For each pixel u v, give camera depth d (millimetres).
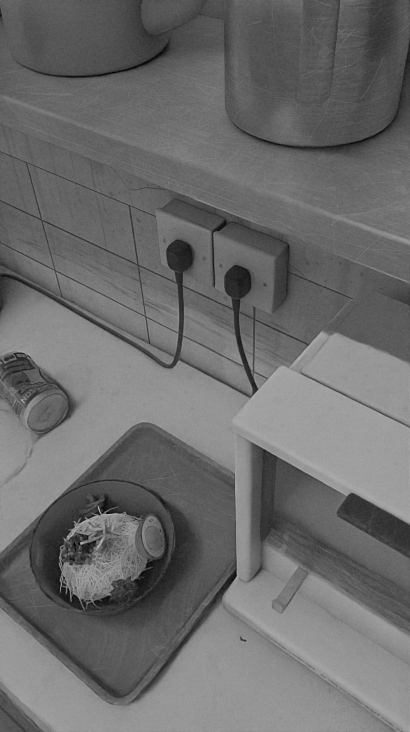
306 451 497
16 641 727
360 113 422
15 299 1127
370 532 454
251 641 717
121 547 724
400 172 415
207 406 947
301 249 724
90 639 723
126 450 894
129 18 507
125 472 872
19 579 774
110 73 532
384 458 490
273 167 424
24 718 1454
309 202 394
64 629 732
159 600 750
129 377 992
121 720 668
